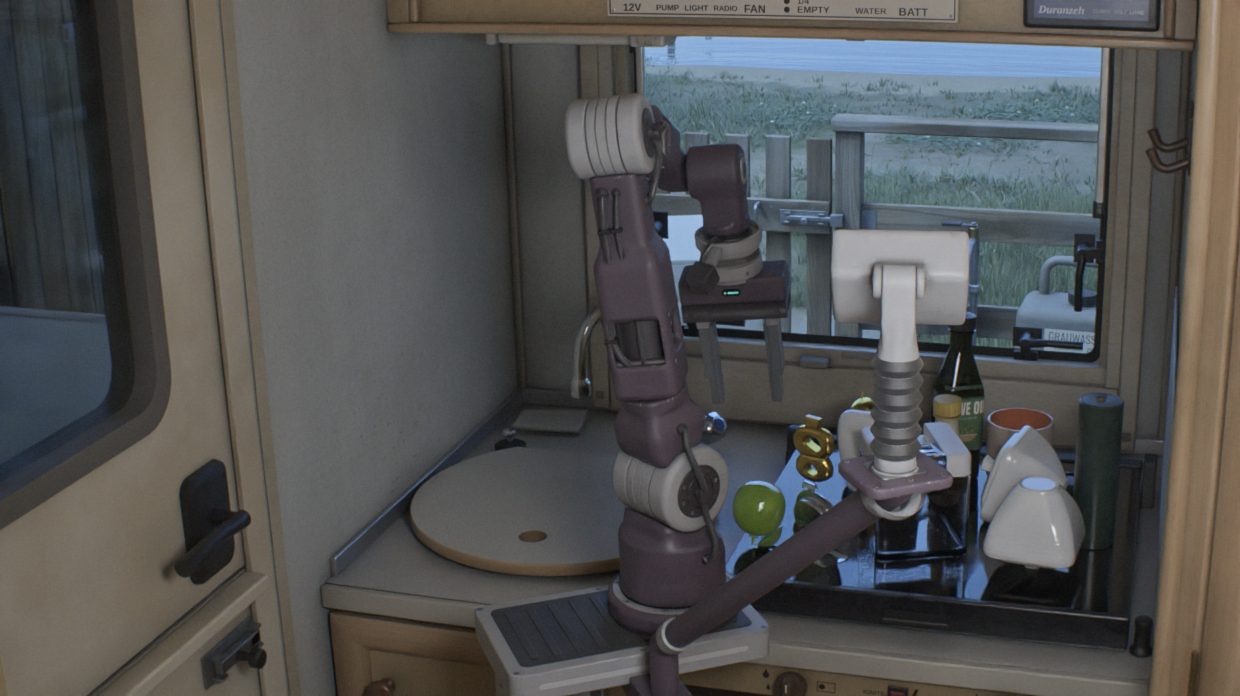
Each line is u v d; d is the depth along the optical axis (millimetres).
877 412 1113
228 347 1688
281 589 1829
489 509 2062
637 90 2328
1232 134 1307
